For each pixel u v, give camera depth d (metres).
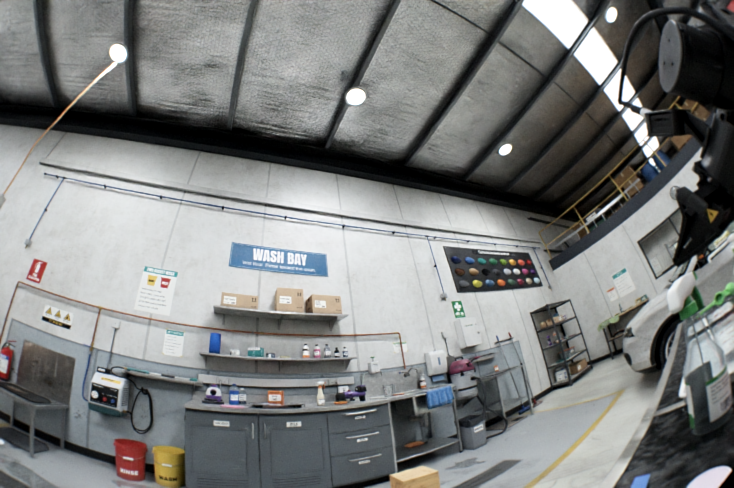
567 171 6.159
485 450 1.742
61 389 1.465
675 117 0.110
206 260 3.116
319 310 2.918
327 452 1.629
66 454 0.968
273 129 4.602
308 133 4.779
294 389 2.462
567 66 3.719
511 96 4.326
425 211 5.162
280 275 3.342
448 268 4.375
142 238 2.956
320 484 1.404
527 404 2.919
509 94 4.288
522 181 6.496
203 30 3.113
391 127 4.817
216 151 4.268
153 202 3.329
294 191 4.357
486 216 5.867
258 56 3.561
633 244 3.572
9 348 1.327
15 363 1.317
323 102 4.297
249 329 2.763
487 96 4.324
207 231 3.374
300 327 2.977
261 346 2.679
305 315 2.851
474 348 3.449
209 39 3.223
